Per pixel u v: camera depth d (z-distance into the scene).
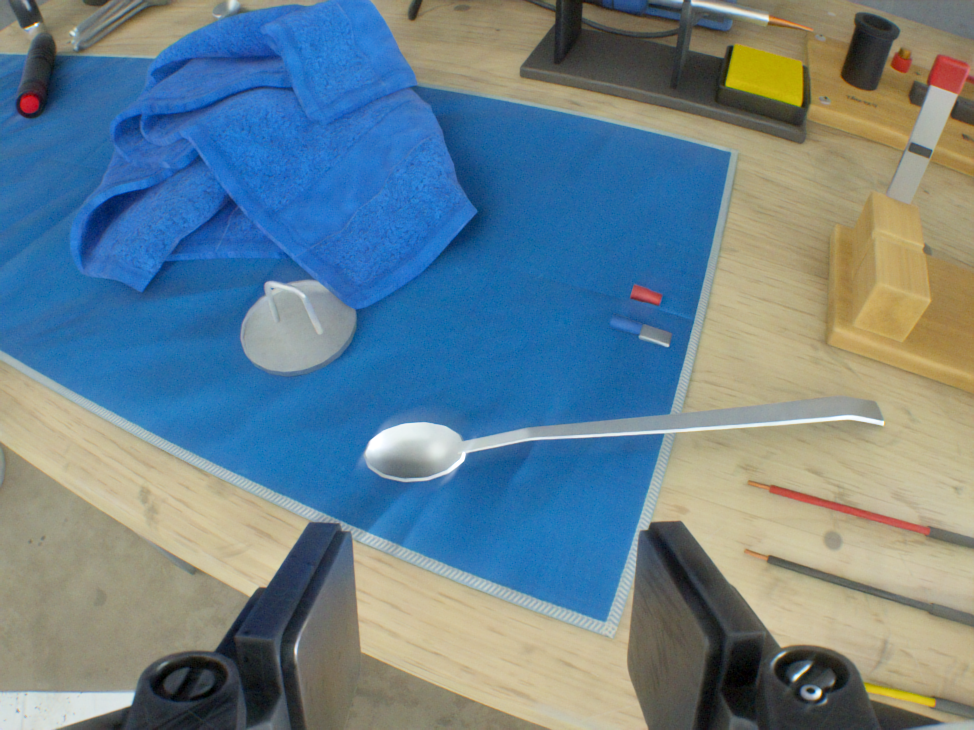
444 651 0.176
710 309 0.250
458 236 0.278
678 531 0.100
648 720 0.092
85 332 0.254
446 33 0.405
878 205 0.235
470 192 0.296
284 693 0.071
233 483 0.209
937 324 0.228
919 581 0.176
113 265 0.257
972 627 0.164
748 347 0.238
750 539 0.192
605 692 0.166
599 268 0.263
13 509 1.108
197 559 0.200
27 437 0.224
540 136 0.322
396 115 0.286
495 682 0.170
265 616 0.074
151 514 0.204
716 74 0.351
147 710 0.056
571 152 0.313
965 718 0.148
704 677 0.070
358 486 0.208
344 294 0.248
